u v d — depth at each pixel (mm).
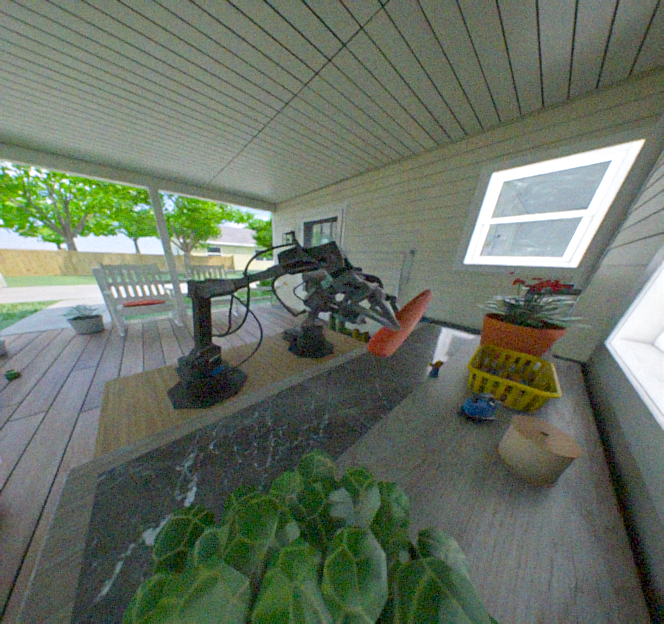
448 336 820
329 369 544
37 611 166
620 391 386
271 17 782
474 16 755
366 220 2231
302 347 848
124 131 1557
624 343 489
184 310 3129
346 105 1213
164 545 109
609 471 320
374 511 105
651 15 734
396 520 126
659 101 930
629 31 785
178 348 2054
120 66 1012
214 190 2876
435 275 1818
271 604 63
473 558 205
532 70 956
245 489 131
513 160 1307
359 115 1293
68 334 2296
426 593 65
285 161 1950
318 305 357
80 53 951
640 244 674
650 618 186
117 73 1051
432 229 1752
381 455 310
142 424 472
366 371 541
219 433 337
